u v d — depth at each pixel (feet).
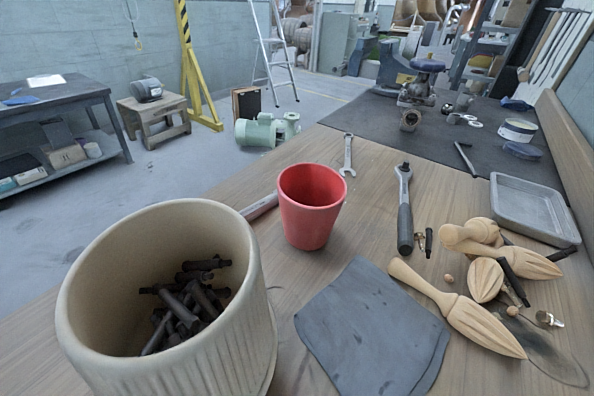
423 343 0.903
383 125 2.576
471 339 0.918
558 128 2.277
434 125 2.635
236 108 8.885
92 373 0.415
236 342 0.526
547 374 0.870
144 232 0.734
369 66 3.599
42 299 1.002
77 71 7.384
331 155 2.032
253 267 0.569
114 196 6.154
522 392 0.826
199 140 8.683
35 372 0.813
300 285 1.100
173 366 0.431
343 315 0.972
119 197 6.132
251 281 0.546
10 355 0.847
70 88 6.014
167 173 7.027
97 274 0.622
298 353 0.889
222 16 10.672
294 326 0.961
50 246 4.896
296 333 0.942
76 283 0.544
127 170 7.060
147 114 7.392
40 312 0.962
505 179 1.741
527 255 1.080
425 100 2.212
